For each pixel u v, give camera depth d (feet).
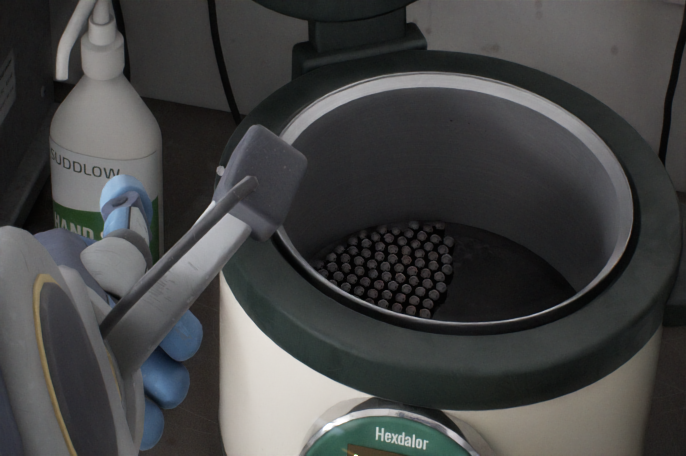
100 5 4.186
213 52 5.146
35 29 4.765
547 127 4.027
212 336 4.479
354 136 4.084
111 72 4.245
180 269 1.536
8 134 4.654
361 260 4.100
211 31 4.783
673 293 3.614
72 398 1.268
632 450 3.768
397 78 4.083
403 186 4.205
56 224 4.483
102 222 4.405
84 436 1.272
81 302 1.492
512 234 4.207
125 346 1.573
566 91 4.078
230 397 3.821
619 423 3.642
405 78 4.086
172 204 4.876
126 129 4.294
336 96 4.020
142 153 4.317
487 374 3.365
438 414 3.412
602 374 3.480
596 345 3.433
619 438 3.671
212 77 5.189
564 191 4.045
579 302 3.571
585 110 4.024
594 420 3.560
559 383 3.423
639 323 3.502
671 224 3.721
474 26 4.923
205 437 4.210
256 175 1.463
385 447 3.438
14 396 1.209
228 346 3.774
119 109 4.284
